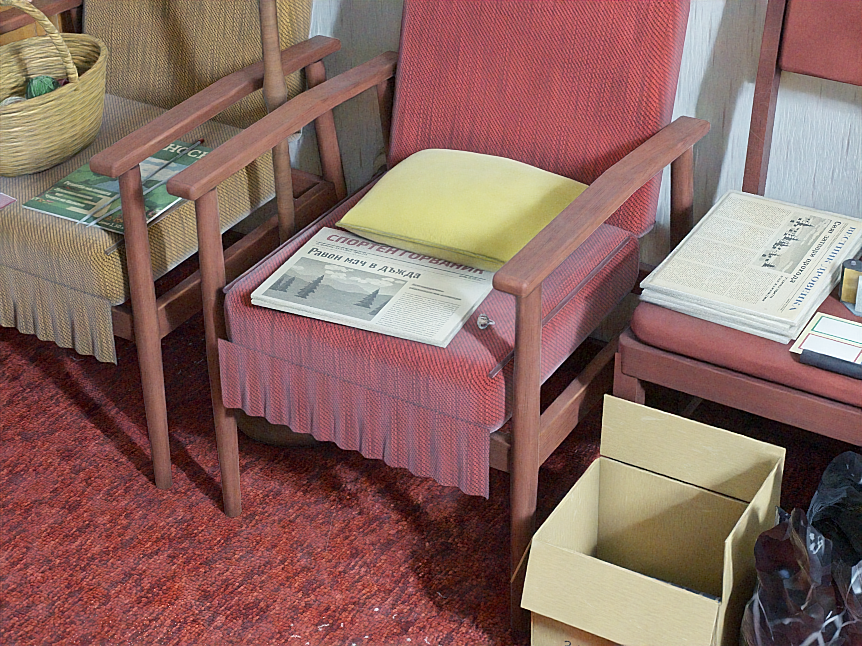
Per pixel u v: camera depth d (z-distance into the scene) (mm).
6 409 2731
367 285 2197
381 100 2539
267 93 2385
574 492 2113
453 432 2100
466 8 2381
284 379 2230
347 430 2203
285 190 2476
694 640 1939
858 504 1934
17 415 2715
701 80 2386
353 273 2225
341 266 2242
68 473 2576
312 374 2194
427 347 2091
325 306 2154
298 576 2353
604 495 2194
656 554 2197
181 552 2405
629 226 2333
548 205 2233
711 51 2354
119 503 2508
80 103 2531
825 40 2164
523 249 1972
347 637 2243
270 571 2364
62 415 2711
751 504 1927
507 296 2185
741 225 2183
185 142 2605
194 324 2940
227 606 2303
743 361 1988
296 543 2415
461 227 2206
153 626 2273
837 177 2343
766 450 2024
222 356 2274
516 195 2235
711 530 2124
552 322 2154
